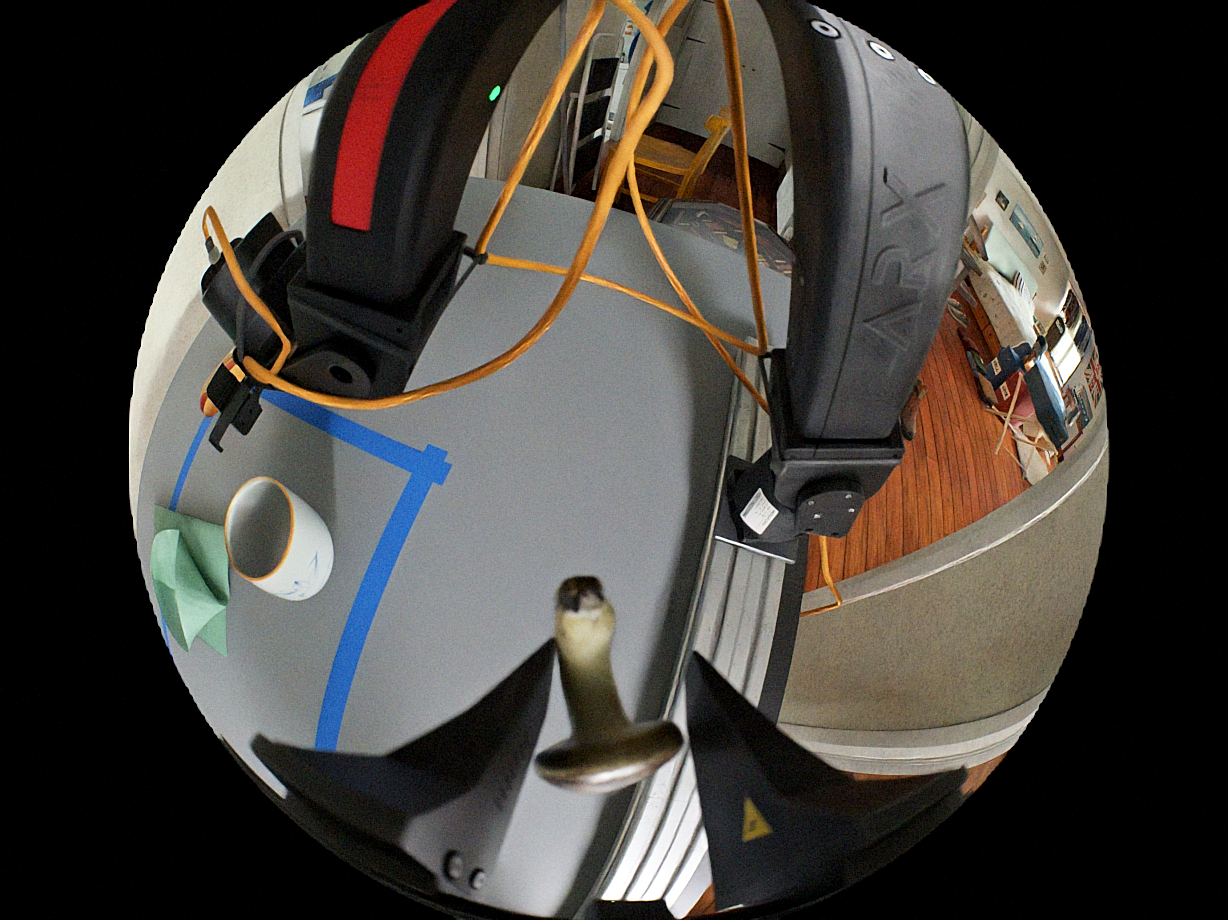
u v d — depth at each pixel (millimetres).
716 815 61
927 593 501
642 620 281
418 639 240
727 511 294
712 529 312
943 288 86
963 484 1675
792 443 168
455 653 242
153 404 256
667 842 177
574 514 307
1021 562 315
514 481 308
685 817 190
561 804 205
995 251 2676
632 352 391
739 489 283
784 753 57
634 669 264
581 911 136
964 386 2154
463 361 347
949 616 428
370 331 131
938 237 72
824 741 537
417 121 65
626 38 2526
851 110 52
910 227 74
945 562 475
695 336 421
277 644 201
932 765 337
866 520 1401
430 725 213
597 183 2097
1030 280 2538
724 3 56
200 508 217
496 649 251
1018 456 2070
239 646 183
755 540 280
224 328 124
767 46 1867
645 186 2193
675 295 445
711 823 62
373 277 112
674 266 473
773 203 2549
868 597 653
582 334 388
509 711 66
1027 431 2228
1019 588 301
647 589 293
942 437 1785
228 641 179
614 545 303
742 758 60
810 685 690
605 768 73
